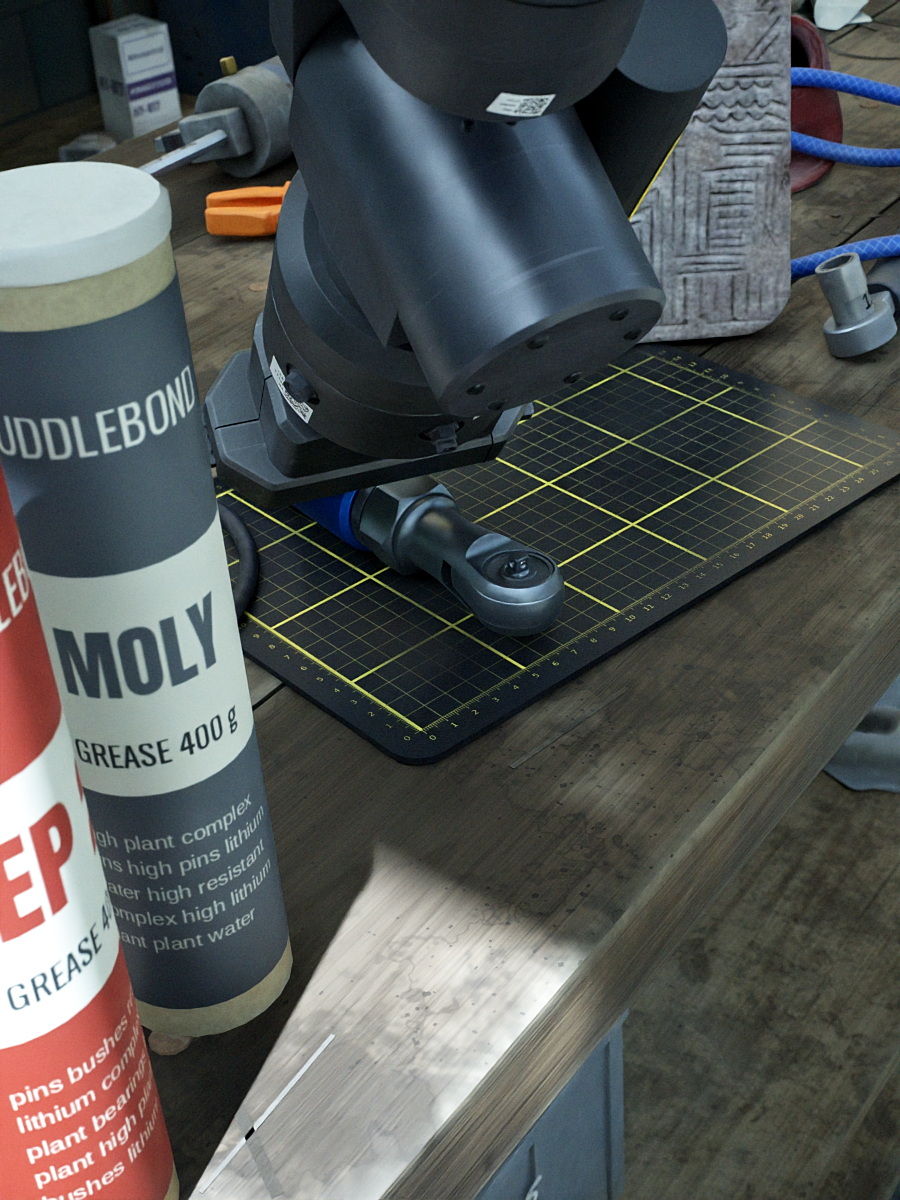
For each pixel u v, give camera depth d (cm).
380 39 35.0
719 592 65.0
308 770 57.7
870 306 79.5
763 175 78.0
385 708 59.7
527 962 49.6
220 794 43.9
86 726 41.9
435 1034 47.6
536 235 40.5
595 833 54.1
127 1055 39.2
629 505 70.2
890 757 149.4
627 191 47.4
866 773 151.4
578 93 35.9
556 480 72.3
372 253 43.4
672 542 67.6
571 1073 51.3
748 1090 124.1
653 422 76.1
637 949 52.7
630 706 59.5
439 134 41.0
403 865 53.4
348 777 57.2
